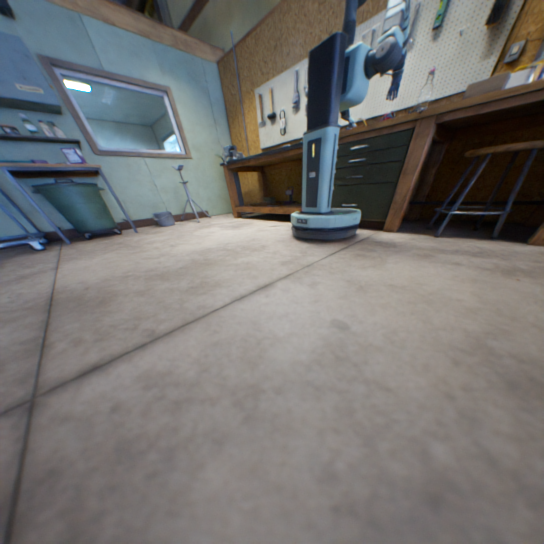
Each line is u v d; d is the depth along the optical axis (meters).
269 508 0.249
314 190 1.244
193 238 1.794
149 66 2.113
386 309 0.613
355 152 1.382
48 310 0.757
